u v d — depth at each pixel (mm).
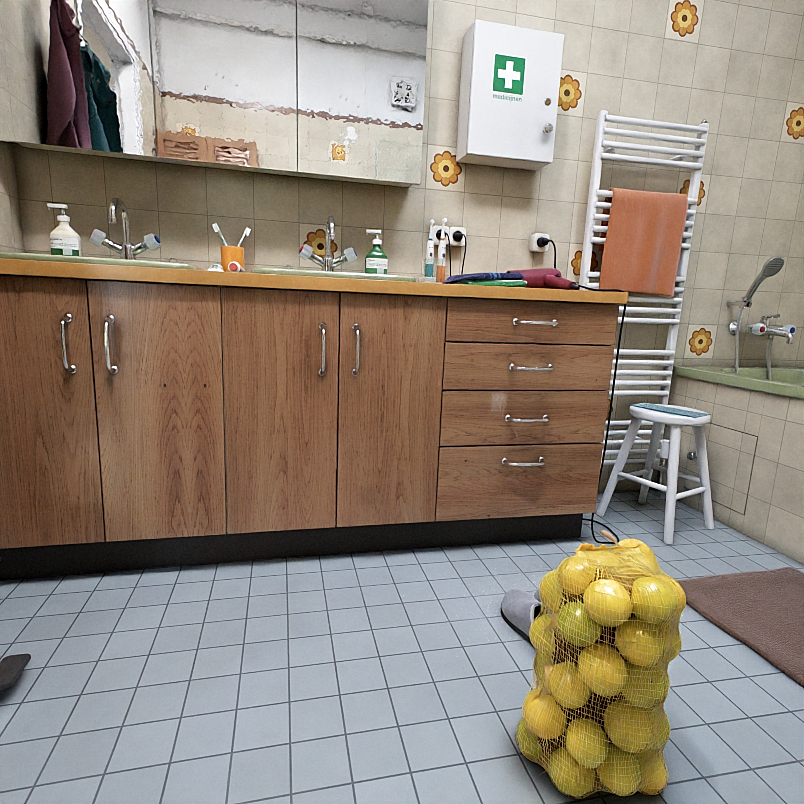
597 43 1947
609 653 816
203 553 1564
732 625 1358
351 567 1582
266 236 1815
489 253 2008
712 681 1166
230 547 1579
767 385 1843
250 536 1587
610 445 2179
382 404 1528
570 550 1757
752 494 1917
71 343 1314
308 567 1572
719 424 2055
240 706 1035
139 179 1697
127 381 1360
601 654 815
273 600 1395
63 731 967
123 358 1347
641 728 823
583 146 2011
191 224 1755
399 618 1338
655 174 2101
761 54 2104
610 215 1957
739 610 1438
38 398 1321
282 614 1336
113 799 844
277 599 1401
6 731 965
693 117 2090
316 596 1422
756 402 1899
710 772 939
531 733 924
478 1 1826
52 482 1366
